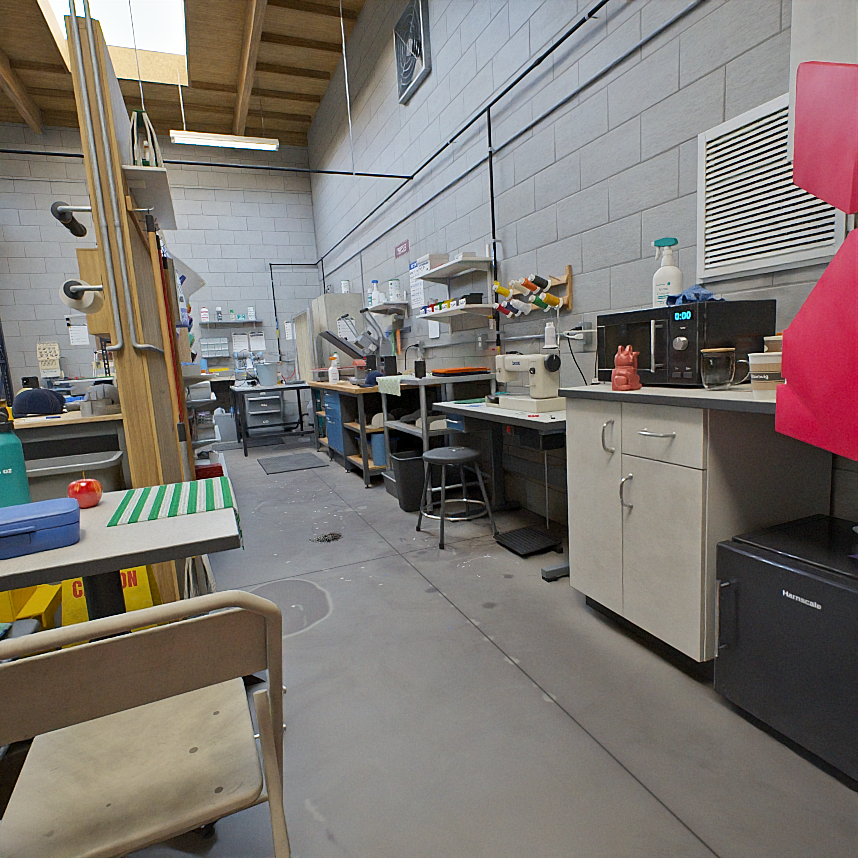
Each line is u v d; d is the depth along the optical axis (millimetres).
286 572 2740
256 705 859
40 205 7040
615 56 2400
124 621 657
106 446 2271
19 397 2315
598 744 1434
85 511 1296
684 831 1166
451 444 4536
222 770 853
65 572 944
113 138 1774
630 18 2300
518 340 3398
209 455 3808
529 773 1351
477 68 3478
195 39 5656
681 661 1765
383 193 5367
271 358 8373
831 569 1273
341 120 6411
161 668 744
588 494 1986
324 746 1492
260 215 8079
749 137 1902
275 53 6008
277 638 783
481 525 3275
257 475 5155
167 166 7543
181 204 7662
